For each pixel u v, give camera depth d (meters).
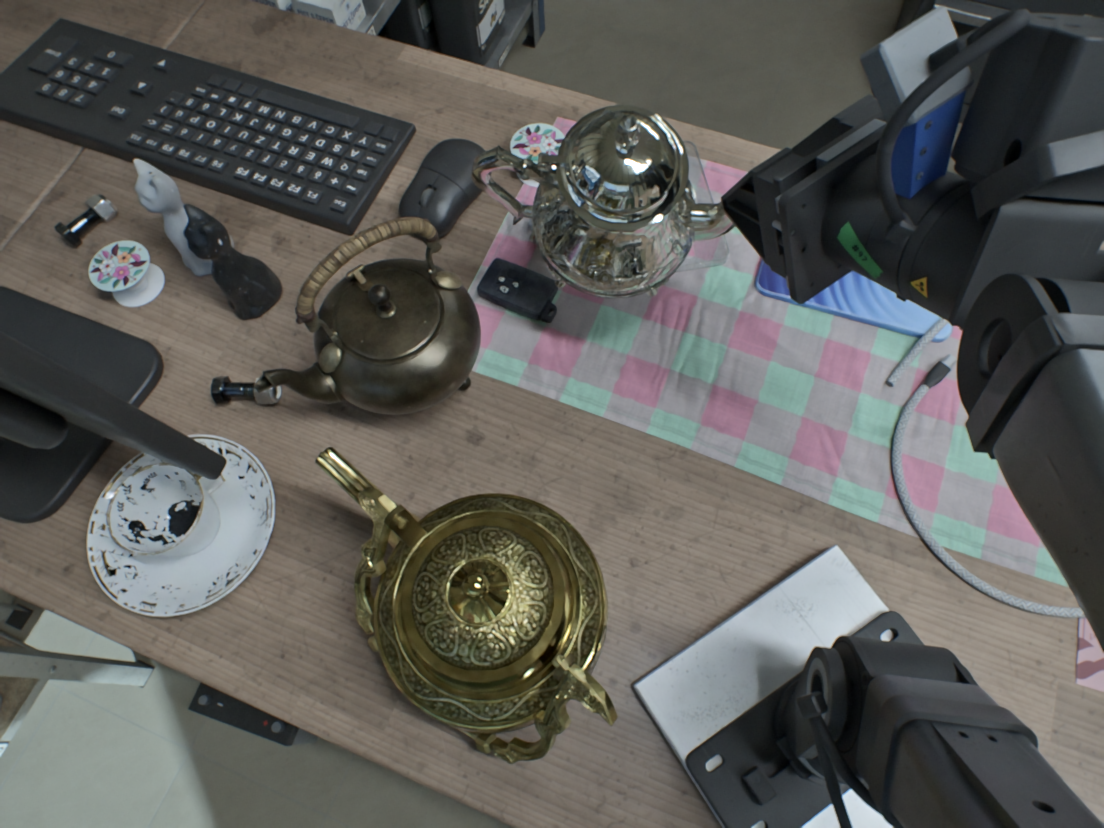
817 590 0.532
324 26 0.787
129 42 0.767
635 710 0.518
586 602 0.438
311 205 0.670
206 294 0.660
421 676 0.423
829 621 0.524
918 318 0.623
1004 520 0.563
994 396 0.262
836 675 0.380
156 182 0.568
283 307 0.652
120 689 1.408
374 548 0.440
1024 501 0.239
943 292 0.330
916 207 0.338
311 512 0.579
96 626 0.549
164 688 1.407
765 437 0.594
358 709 0.522
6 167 0.722
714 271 0.655
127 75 0.745
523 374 0.620
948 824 0.270
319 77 0.758
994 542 0.557
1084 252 0.291
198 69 0.749
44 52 0.753
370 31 1.274
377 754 0.511
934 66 0.300
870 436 0.592
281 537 0.572
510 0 1.908
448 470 0.590
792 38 2.025
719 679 0.511
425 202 0.654
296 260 0.671
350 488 0.458
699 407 0.605
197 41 0.782
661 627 0.539
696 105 1.940
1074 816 0.258
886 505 0.570
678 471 0.585
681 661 0.516
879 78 0.306
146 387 0.613
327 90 0.751
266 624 0.547
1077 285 0.255
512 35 1.866
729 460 0.587
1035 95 0.270
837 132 0.401
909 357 0.608
